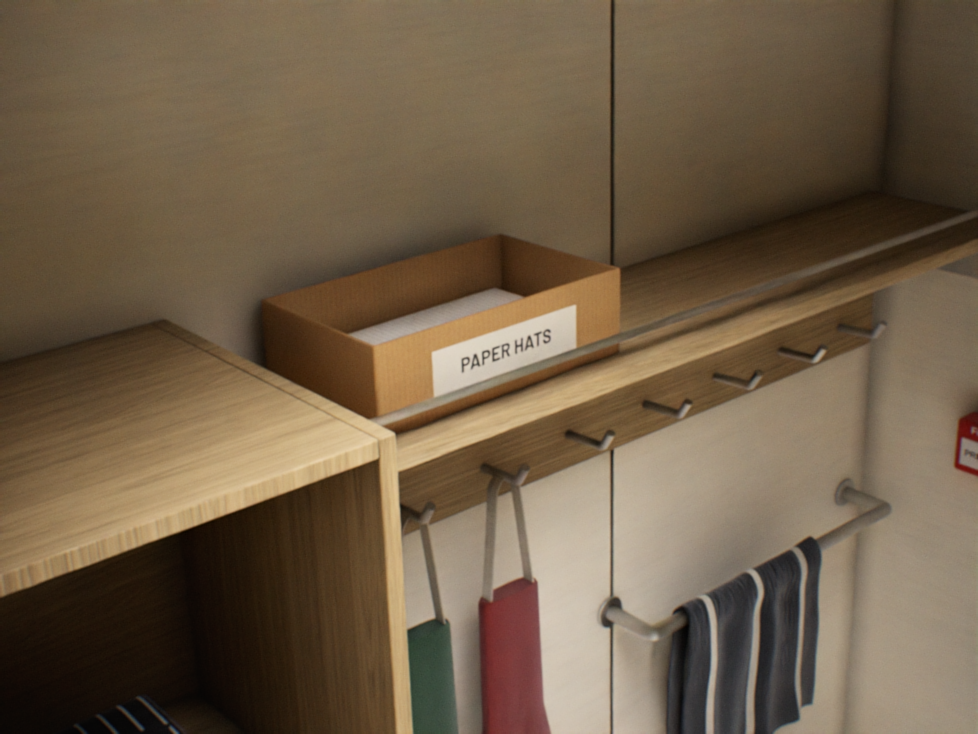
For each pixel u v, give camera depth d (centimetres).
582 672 206.7
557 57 172.8
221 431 118.9
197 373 131.4
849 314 224.5
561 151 177.3
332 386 143.6
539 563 194.4
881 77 217.3
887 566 243.8
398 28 156.4
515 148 172.1
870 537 245.0
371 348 136.4
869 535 245.1
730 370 208.0
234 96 145.2
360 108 155.8
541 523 192.6
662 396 199.3
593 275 160.0
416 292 164.0
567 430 188.2
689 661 205.4
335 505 125.0
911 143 218.8
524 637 184.6
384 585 122.0
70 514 105.5
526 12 167.8
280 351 149.7
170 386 128.6
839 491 238.7
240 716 152.7
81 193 137.0
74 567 101.1
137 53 137.1
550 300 150.8
